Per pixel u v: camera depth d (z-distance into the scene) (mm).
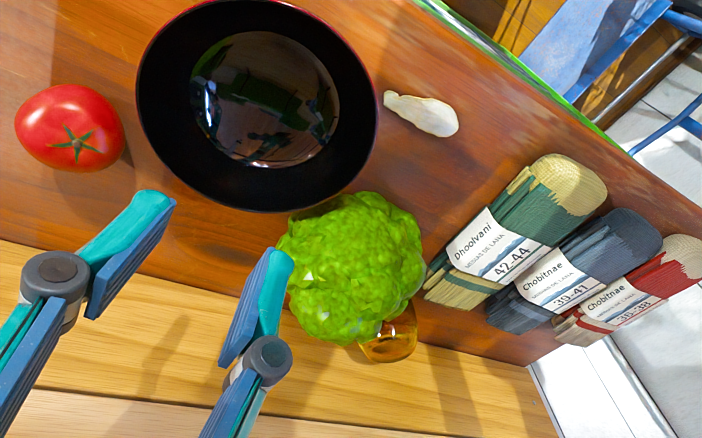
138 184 350
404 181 377
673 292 497
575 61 1131
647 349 974
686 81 1114
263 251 427
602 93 1220
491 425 554
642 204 433
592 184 354
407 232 346
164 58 231
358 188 377
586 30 1072
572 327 544
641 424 822
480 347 635
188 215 381
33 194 347
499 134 350
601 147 371
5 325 95
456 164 369
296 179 308
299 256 299
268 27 249
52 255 104
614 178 401
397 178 373
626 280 488
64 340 345
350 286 292
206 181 282
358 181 371
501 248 400
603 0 1022
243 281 459
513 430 571
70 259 106
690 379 882
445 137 346
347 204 317
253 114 296
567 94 1189
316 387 447
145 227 128
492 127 344
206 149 288
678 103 1113
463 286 443
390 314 329
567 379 790
